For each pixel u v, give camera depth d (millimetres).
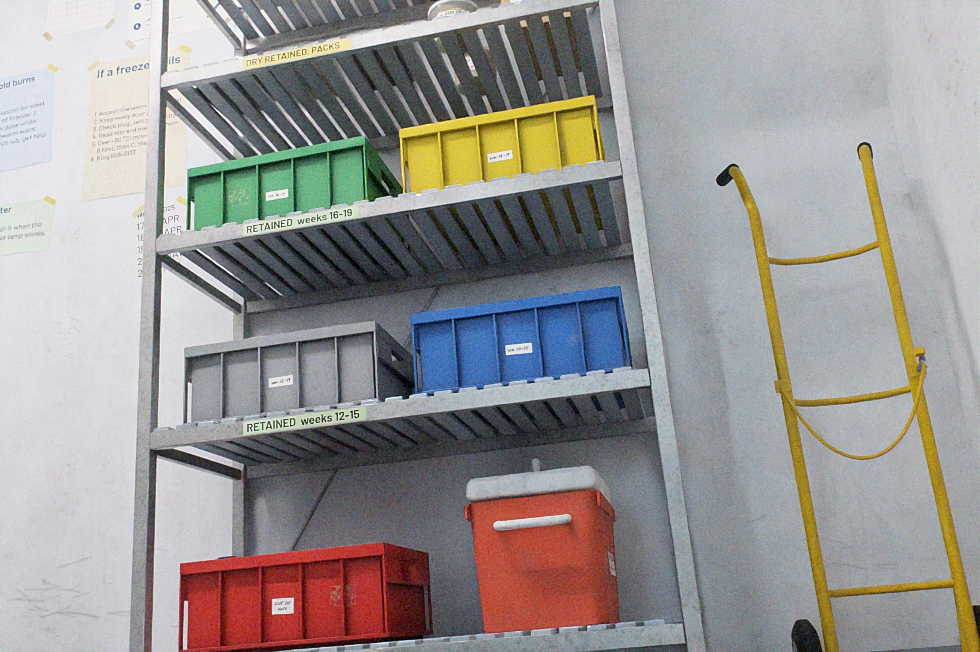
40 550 2282
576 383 1671
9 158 2643
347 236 2006
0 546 2307
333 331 1861
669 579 1964
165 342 2373
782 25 2268
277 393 1860
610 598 1703
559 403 1842
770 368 2044
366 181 1938
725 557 1953
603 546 1676
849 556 1905
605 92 2316
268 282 2214
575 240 2119
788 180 2155
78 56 2698
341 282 2251
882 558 1891
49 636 2214
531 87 2217
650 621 1536
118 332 2410
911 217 2073
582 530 1664
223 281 2187
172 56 2626
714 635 1915
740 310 2093
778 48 2253
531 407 1856
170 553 2210
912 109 1986
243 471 2189
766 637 1894
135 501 1784
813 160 2156
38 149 2631
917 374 1765
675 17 2334
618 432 2045
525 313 1800
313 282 2237
